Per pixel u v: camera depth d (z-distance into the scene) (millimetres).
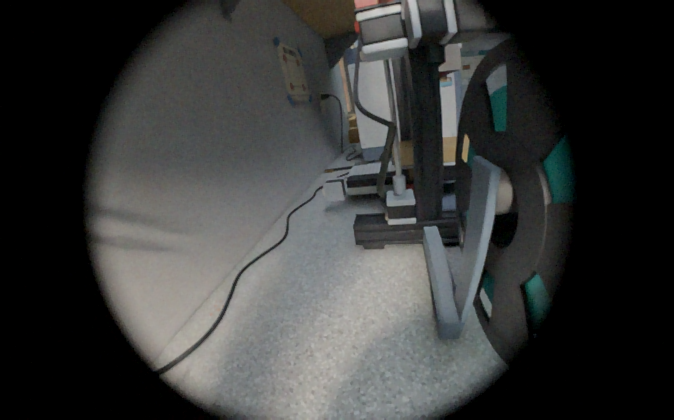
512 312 89
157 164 239
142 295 201
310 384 161
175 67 256
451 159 308
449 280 191
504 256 104
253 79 450
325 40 1039
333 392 152
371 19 153
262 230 461
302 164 695
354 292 261
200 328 237
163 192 246
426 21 141
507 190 96
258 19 460
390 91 238
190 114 290
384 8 144
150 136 228
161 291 227
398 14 145
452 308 162
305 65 769
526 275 80
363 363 173
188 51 275
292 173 622
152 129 230
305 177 712
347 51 669
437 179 268
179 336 225
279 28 570
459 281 155
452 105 657
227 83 368
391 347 182
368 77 693
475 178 116
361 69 687
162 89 240
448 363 151
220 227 344
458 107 654
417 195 282
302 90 725
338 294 263
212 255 320
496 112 107
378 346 186
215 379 171
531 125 71
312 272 313
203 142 317
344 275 294
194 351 204
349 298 253
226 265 348
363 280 278
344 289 269
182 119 276
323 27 871
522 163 82
